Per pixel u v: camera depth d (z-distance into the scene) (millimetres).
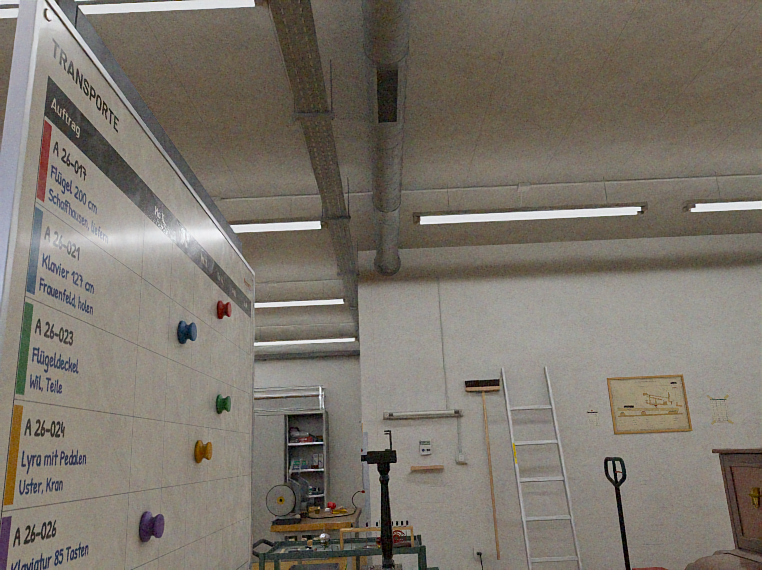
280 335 9128
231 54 2771
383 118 2930
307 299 6184
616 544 4863
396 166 3473
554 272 5438
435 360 5254
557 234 5313
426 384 5203
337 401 9324
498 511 4937
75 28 573
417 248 5512
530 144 3715
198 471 841
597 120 3475
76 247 530
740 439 5054
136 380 645
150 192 710
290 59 2384
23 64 467
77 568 507
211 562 883
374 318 5354
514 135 3600
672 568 4813
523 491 4973
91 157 566
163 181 755
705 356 5231
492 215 4098
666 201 4691
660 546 4855
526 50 2835
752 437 5057
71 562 498
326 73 2939
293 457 9111
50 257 487
